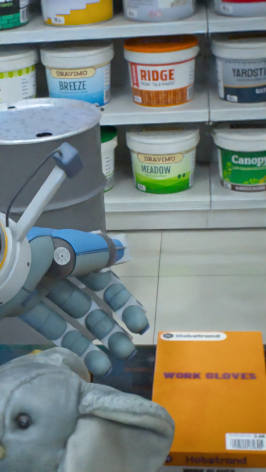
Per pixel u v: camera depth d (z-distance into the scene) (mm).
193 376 1078
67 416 748
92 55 3919
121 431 770
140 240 4038
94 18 3869
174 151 3972
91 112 3248
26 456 740
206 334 1159
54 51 3981
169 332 1172
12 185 3053
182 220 4066
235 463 952
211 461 956
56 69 3982
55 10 3878
